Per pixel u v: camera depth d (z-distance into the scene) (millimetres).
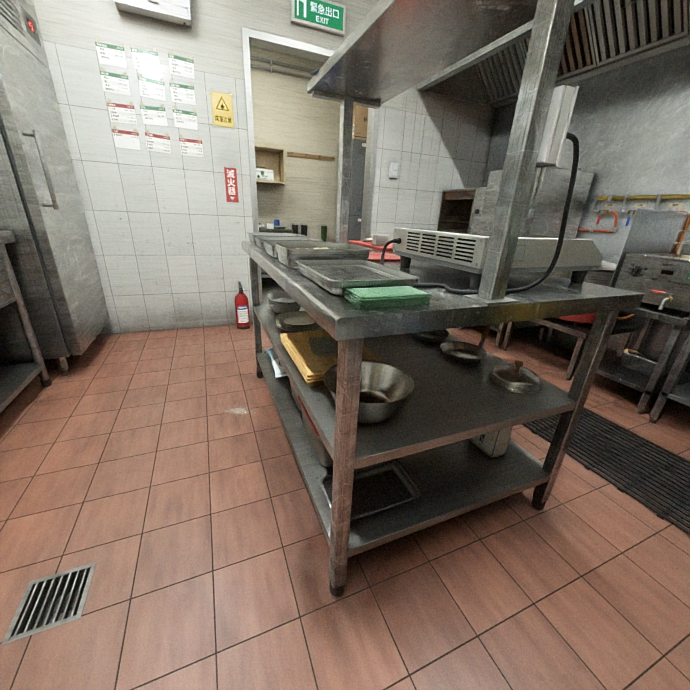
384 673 732
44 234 1608
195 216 2464
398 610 850
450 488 1023
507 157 610
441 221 3252
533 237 832
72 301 1814
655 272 1695
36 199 1551
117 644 757
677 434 1643
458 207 3284
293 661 743
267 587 887
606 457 1447
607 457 1447
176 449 1370
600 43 2099
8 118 1422
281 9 2216
